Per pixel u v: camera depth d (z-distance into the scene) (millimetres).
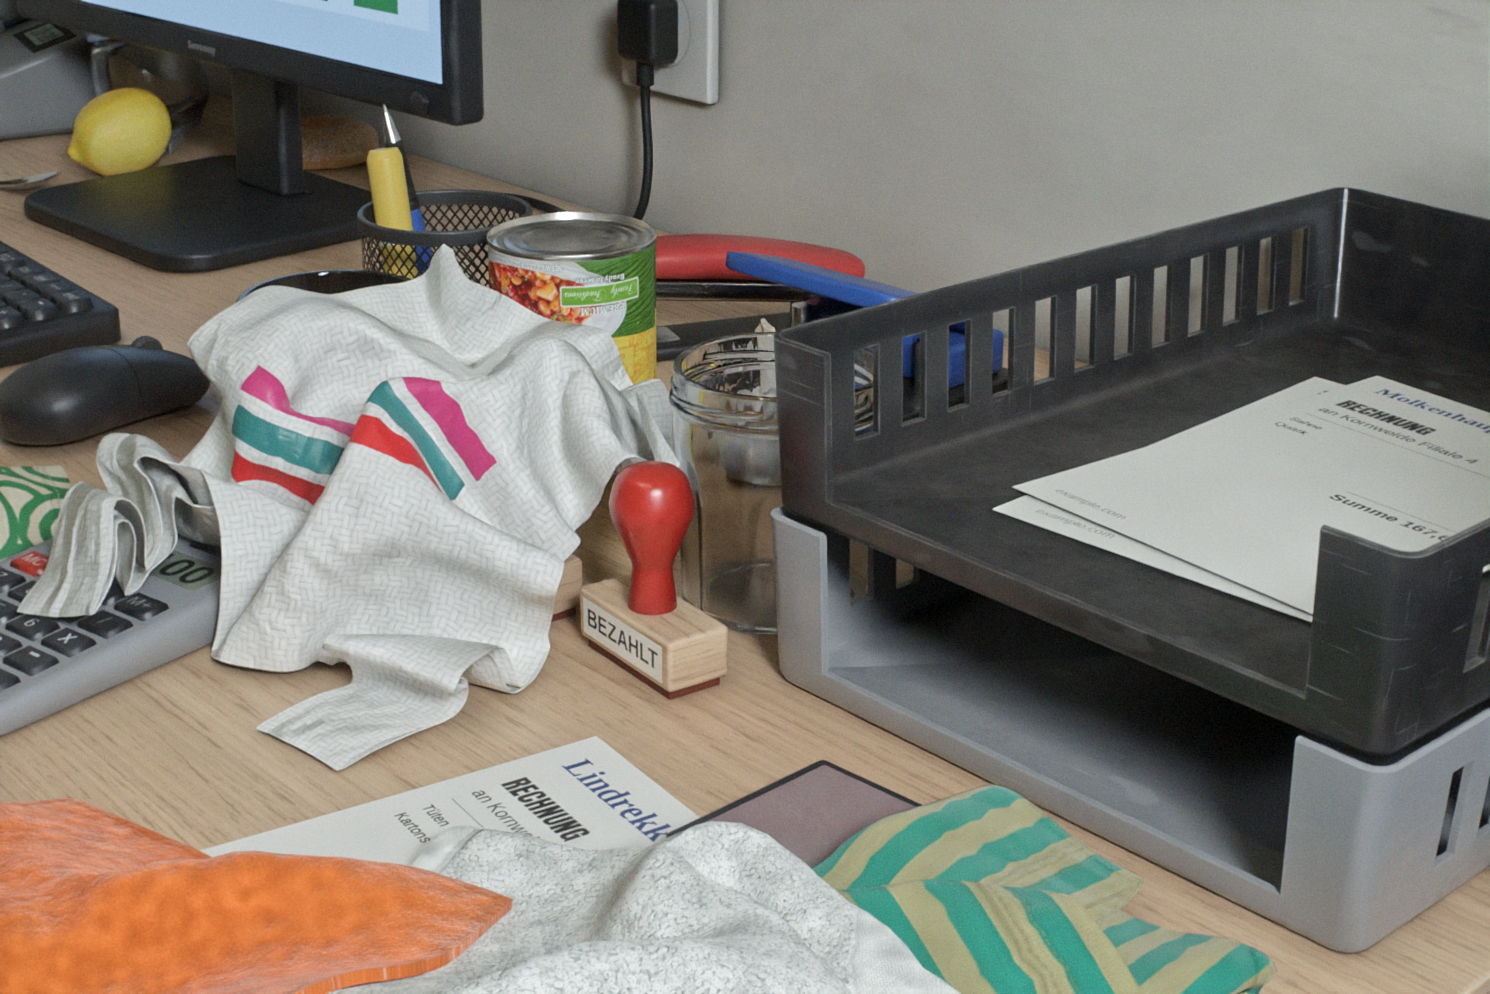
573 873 641
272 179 1401
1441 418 855
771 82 1275
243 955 606
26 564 836
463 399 791
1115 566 721
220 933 612
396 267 1037
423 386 793
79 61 1618
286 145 1387
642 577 786
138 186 1425
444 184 1485
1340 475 796
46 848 646
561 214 1009
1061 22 1103
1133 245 870
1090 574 715
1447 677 611
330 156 1514
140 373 1018
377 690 776
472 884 638
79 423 993
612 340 905
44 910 612
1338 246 967
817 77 1246
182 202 1385
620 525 775
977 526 752
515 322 927
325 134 1515
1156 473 796
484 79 1489
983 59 1149
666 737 753
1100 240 1119
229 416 836
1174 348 904
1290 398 878
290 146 1389
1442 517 759
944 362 811
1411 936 639
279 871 623
